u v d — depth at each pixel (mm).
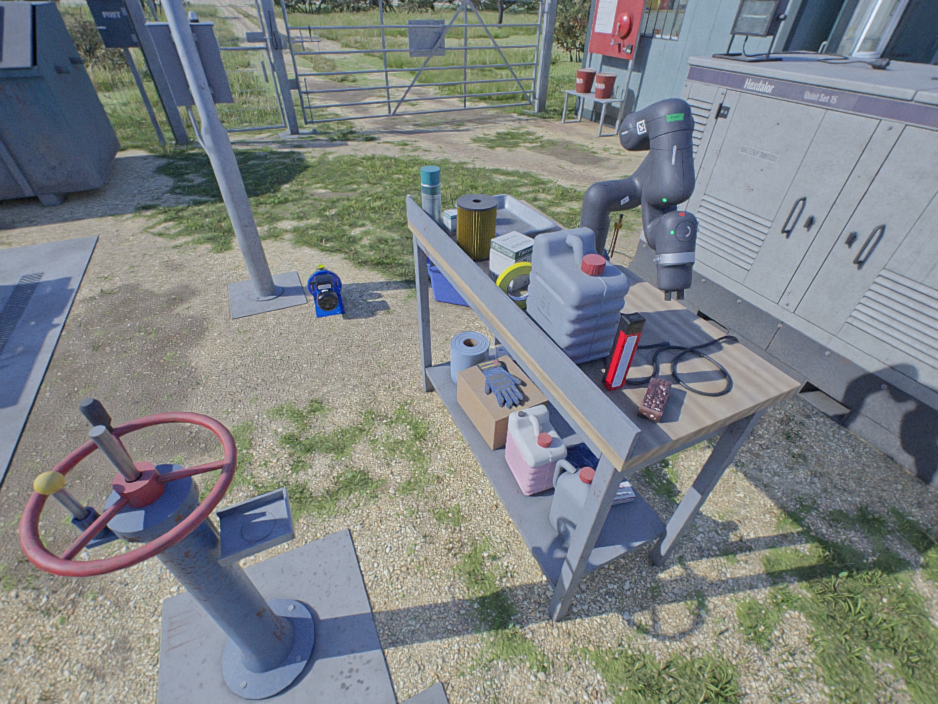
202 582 916
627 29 5349
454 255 1295
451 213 1493
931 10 4516
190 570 879
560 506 1350
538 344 975
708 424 873
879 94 1587
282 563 1497
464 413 1827
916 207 1584
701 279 2477
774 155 1965
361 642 1320
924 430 1733
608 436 824
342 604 1400
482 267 1351
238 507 980
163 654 1290
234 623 1056
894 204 1637
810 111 1799
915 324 1673
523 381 1733
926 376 1683
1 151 3501
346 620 1365
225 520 973
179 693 1219
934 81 1660
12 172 3600
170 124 5204
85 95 4230
